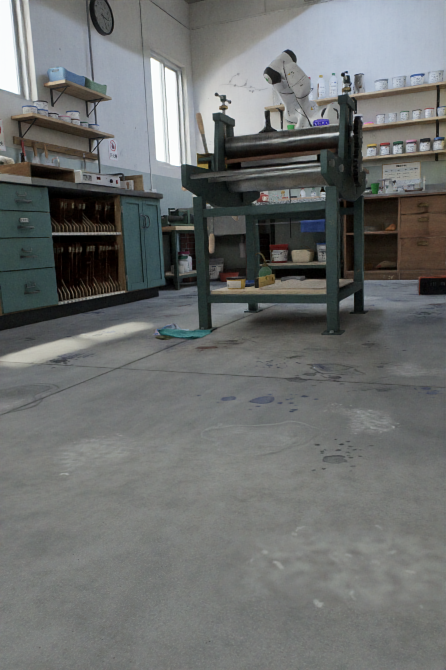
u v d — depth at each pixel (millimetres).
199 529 863
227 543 820
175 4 5977
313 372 1836
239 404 1513
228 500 956
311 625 639
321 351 2167
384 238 5854
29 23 3996
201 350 2289
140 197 4303
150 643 621
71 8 4404
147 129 5511
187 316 3371
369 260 5953
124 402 1580
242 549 802
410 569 737
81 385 1797
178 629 642
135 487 1023
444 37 5336
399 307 3359
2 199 3008
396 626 631
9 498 1000
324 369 1871
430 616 645
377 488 976
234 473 1065
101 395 1665
